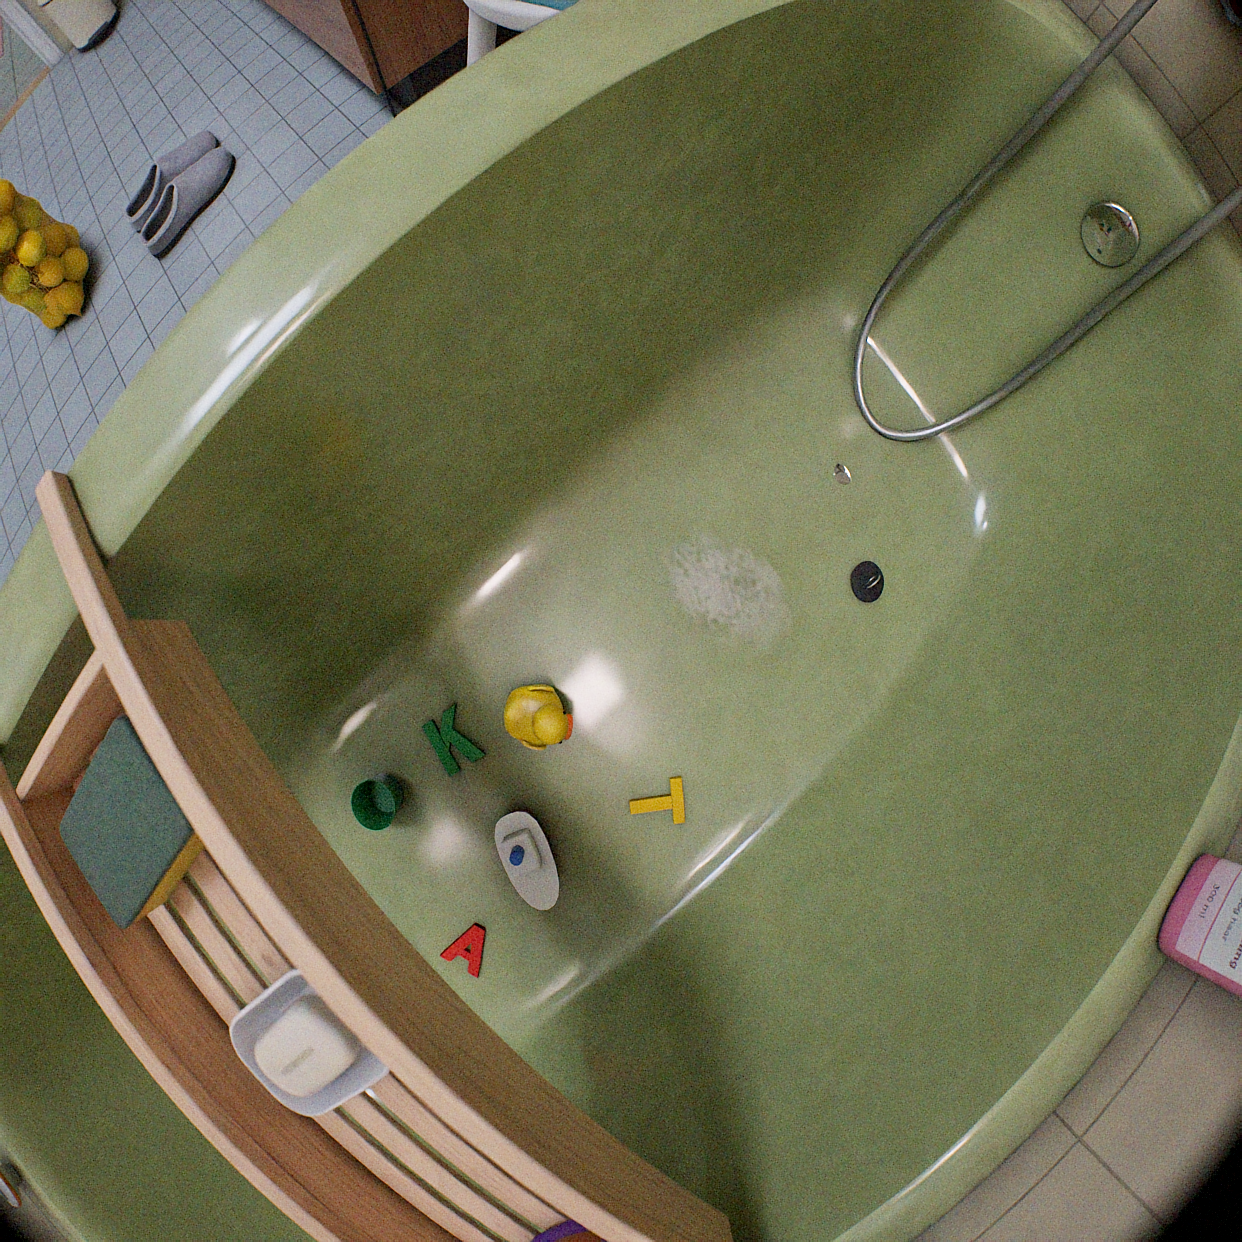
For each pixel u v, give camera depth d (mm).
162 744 195
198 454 230
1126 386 406
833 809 564
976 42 299
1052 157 340
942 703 545
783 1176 261
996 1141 193
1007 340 512
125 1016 187
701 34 240
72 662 235
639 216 364
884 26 292
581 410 573
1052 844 312
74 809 211
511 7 382
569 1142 215
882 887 432
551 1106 230
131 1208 253
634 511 645
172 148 849
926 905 376
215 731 233
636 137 285
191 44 876
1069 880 277
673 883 612
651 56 238
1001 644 520
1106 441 450
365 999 192
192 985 245
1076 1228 112
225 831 194
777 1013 404
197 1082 195
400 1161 481
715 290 562
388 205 227
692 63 255
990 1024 248
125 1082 369
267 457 273
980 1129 197
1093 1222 107
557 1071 517
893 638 630
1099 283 377
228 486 262
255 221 830
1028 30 264
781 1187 253
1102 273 368
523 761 629
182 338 224
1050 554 514
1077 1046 197
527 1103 220
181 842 211
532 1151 189
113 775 212
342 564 442
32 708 223
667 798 618
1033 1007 231
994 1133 194
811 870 521
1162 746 269
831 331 646
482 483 535
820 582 640
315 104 848
